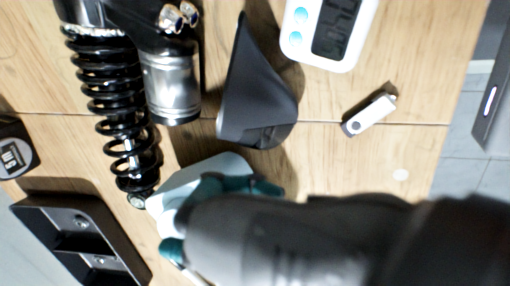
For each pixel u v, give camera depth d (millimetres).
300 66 245
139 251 480
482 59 755
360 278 78
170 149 329
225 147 313
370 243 78
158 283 538
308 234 83
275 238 86
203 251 99
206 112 290
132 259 465
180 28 212
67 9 197
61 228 475
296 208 92
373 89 246
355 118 253
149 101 242
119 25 208
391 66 232
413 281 58
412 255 60
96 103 265
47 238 462
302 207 92
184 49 217
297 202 97
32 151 366
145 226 432
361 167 296
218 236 95
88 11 199
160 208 287
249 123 230
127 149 298
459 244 55
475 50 745
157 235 441
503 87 366
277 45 238
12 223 461
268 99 230
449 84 232
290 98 239
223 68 259
